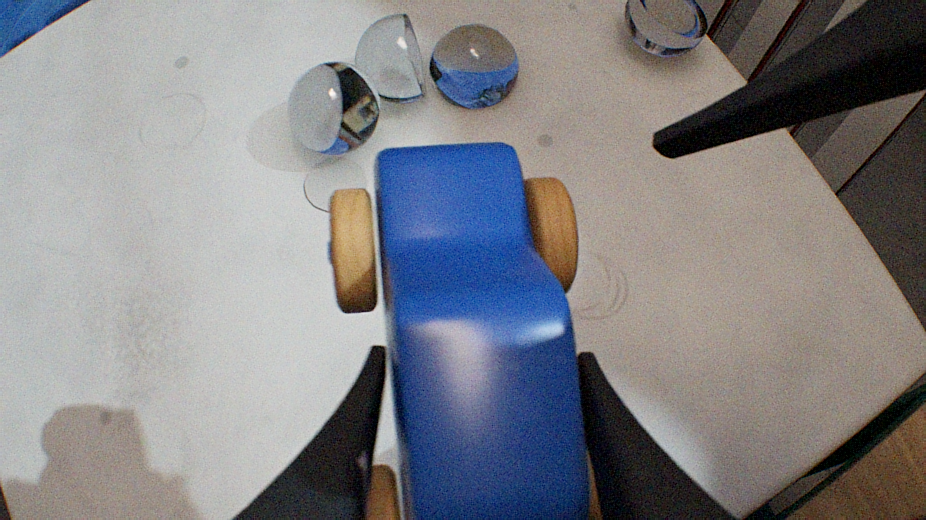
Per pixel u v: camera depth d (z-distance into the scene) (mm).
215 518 436
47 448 443
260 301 496
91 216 517
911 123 1465
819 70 134
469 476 143
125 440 451
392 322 150
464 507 142
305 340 487
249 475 449
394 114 560
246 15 599
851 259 528
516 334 150
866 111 573
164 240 511
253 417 464
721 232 531
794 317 507
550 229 185
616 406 143
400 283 158
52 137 545
